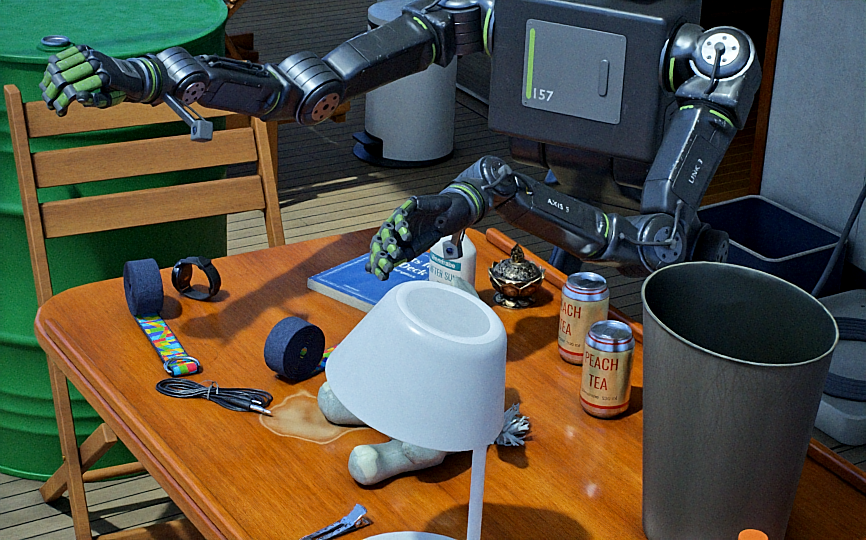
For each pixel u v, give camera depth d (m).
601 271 4.616
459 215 2.362
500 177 2.414
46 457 3.571
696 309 2.179
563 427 2.386
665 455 2.064
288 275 2.780
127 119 3.221
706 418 1.994
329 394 2.350
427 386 1.832
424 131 5.187
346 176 5.133
